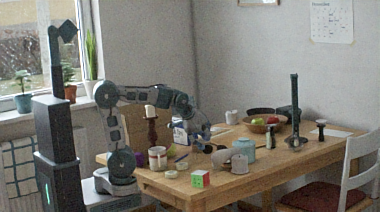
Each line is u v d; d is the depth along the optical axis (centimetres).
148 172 245.4
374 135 244.1
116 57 357.1
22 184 315.4
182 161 258.0
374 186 262.6
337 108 300.7
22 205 318.5
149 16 368.5
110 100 200.3
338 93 298.2
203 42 385.9
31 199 321.7
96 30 351.7
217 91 383.3
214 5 369.0
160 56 378.2
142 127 262.1
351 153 235.9
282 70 329.7
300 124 309.8
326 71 302.3
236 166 233.7
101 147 358.5
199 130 219.2
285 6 317.9
